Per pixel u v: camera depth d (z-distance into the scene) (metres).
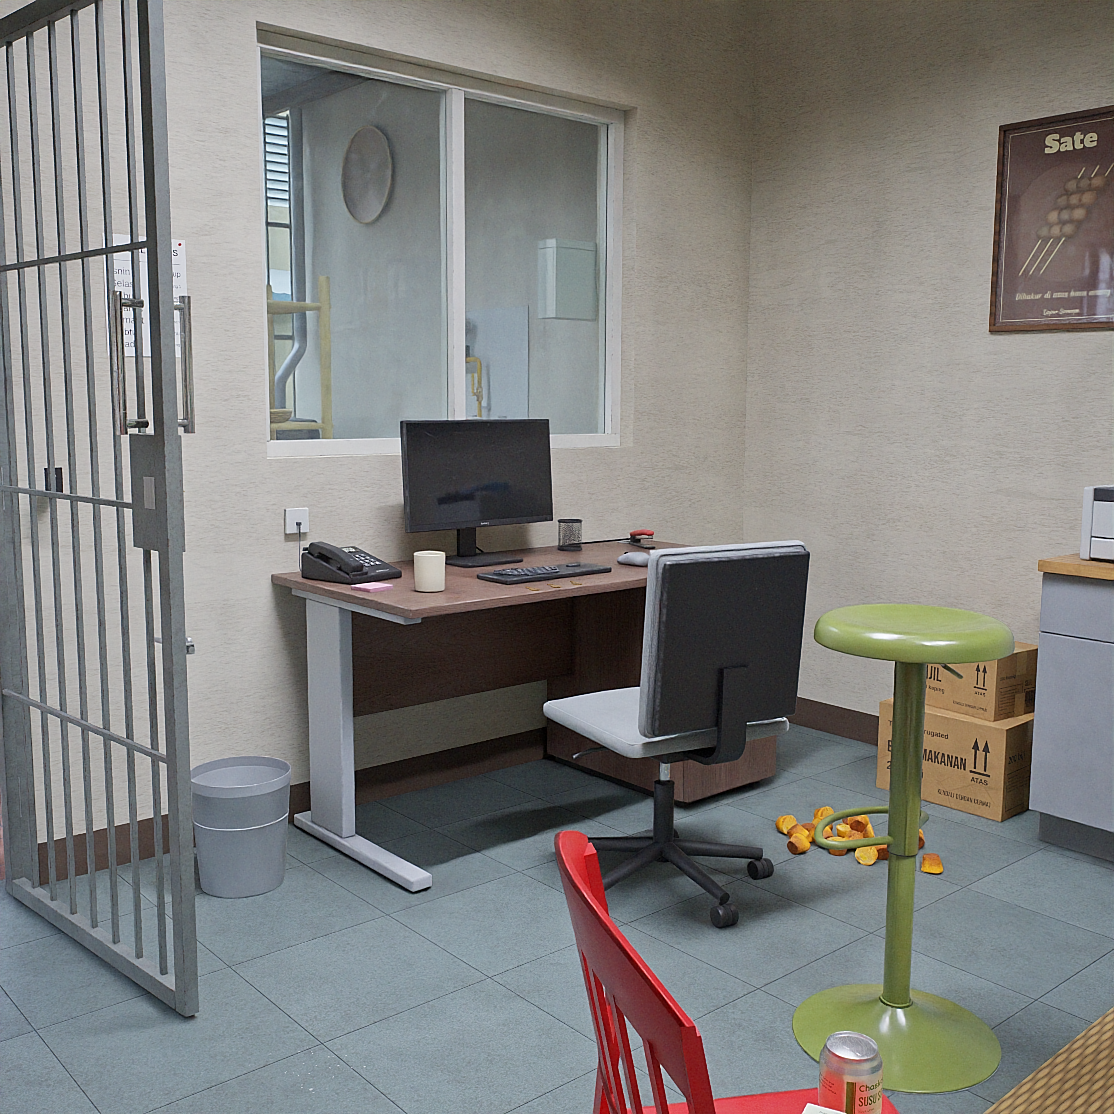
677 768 3.528
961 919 2.807
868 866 3.121
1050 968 2.567
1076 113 3.477
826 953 2.631
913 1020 2.238
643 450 4.199
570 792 3.691
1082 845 3.224
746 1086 2.121
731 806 3.573
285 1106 2.053
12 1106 2.048
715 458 4.451
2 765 2.846
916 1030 2.222
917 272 3.932
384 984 2.480
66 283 2.441
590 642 3.781
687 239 4.236
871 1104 1.237
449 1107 2.053
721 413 4.447
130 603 3.046
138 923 2.468
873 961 2.595
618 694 3.026
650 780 3.621
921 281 3.924
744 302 4.469
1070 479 3.594
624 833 3.347
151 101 2.099
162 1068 2.166
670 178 4.150
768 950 2.643
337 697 3.145
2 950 2.621
